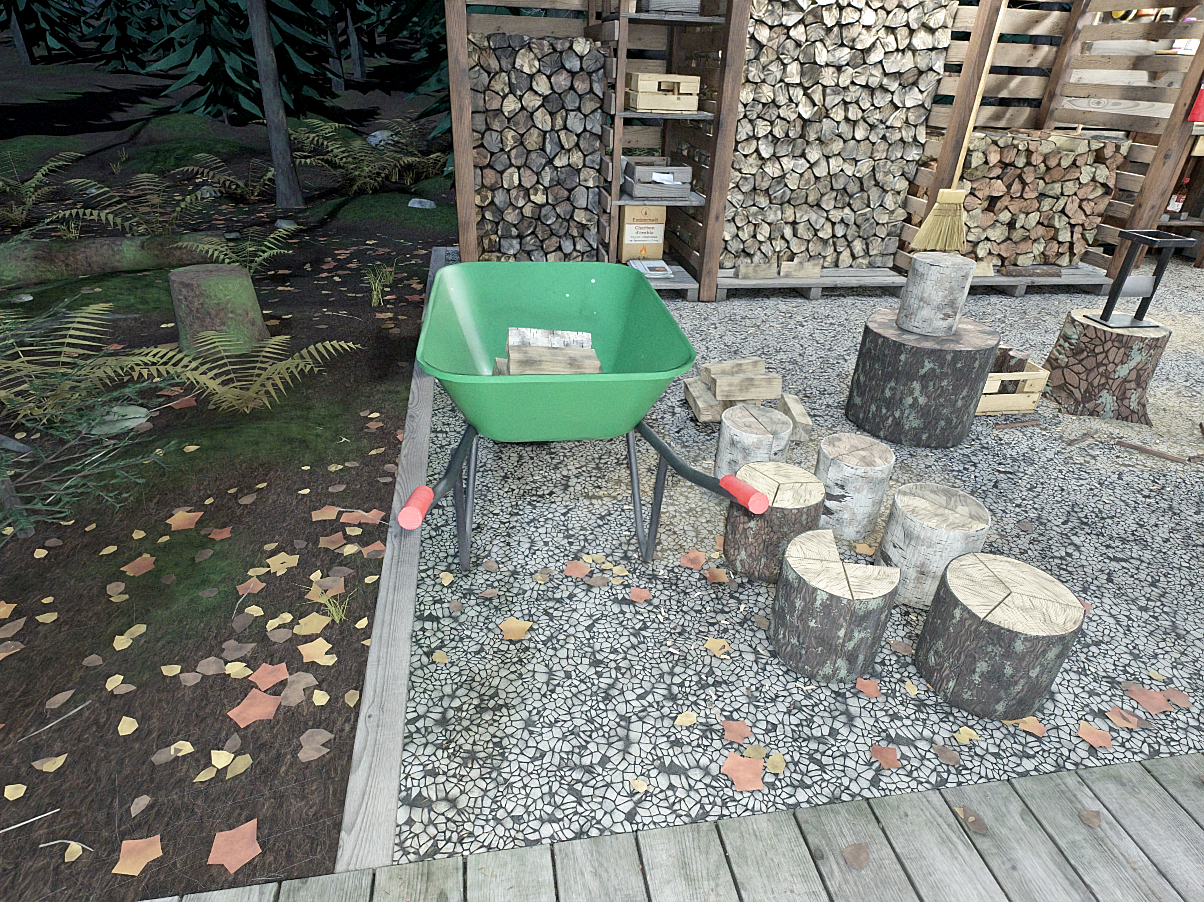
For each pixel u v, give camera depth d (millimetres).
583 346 1838
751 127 3596
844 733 1351
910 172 3877
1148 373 2587
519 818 1175
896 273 4032
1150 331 2569
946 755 1313
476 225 3645
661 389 1505
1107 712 1414
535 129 3463
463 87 3052
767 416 2031
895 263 4121
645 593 1676
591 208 3671
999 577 1422
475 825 1162
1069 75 4423
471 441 1511
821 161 3775
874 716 1389
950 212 3651
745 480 1714
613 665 1480
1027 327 3578
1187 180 4840
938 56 3587
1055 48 4413
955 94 3495
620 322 2037
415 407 2508
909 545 1624
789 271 3865
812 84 3565
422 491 1079
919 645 1506
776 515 1625
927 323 2300
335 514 1925
